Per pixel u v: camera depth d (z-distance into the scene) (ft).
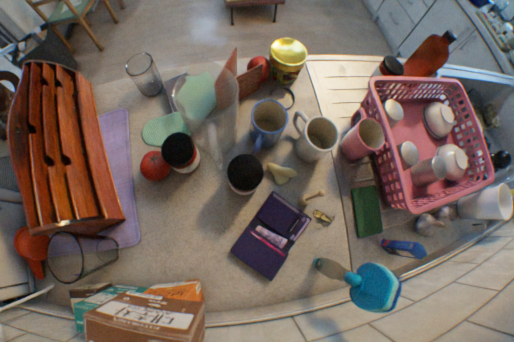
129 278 1.329
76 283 1.307
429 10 3.307
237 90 1.503
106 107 1.677
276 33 5.317
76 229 1.100
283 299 1.284
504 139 2.119
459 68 1.790
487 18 2.065
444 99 1.569
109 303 0.740
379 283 0.671
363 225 1.373
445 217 1.253
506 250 0.755
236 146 1.559
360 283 0.789
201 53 5.165
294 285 1.306
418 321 0.642
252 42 5.232
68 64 4.654
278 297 1.289
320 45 5.207
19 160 0.899
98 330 0.580
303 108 1.629
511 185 1.399
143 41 5.373
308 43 5.221
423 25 3.651
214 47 5.209
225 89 1.404
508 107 1.954
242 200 1.461
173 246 1.389
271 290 1.303
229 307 1.278
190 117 1.528
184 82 1.625
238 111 1.630
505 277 0.545
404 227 1.379
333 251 1.355
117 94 1.706
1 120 1.181
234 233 1.407
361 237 1.353
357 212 1.398
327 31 5.359
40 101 1.170
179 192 1.483
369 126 1.370
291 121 1.602
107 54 5.320
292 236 1.370
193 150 1.289
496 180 1.810
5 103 1.144
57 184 1.031
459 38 2.793
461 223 1.349
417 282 1.008
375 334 0.687
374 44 5.269
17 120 0.958
